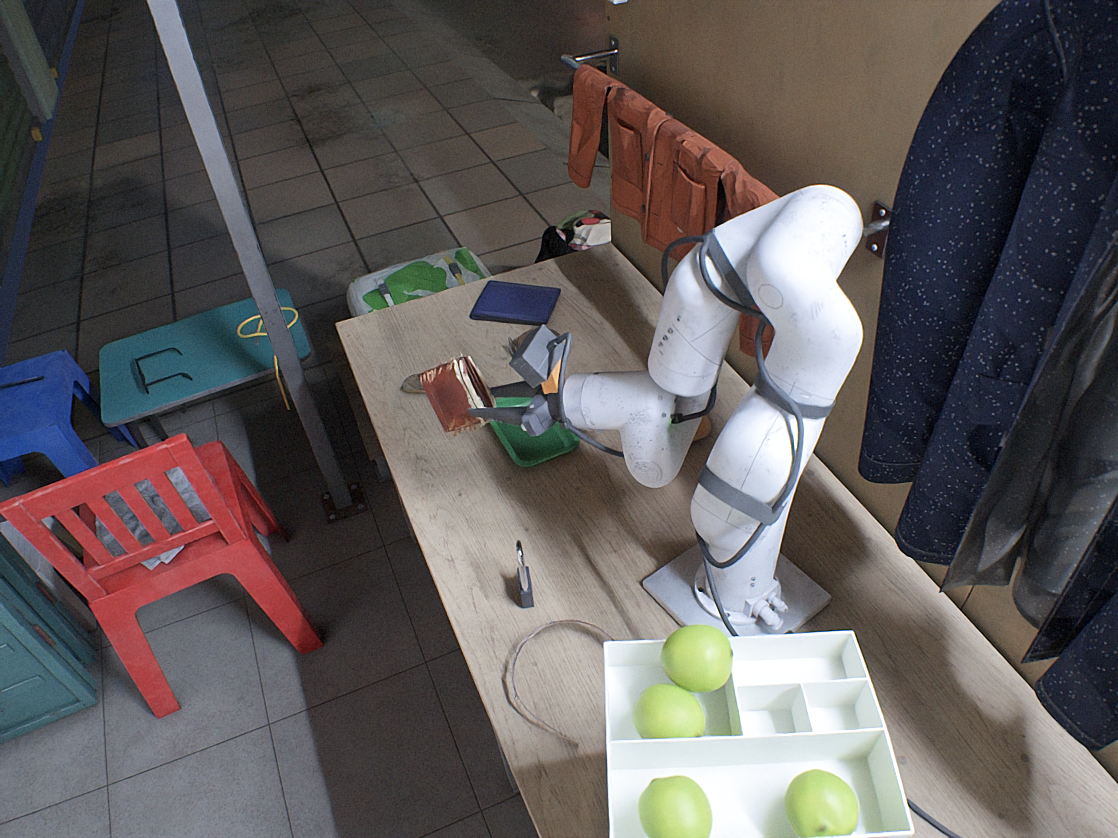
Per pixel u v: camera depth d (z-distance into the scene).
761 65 1.154
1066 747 0.954
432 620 2.005
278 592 1.801
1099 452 0.717
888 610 1.125
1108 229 0.566
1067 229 0.639
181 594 2.095
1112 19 0.539
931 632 1.094
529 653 1.110
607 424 1.000
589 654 1.104
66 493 1.342
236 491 1.798
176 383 2.150
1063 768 0.935
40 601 1.731
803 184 1.160
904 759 0.964
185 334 2.319
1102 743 0.760
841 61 0.997
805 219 0.738
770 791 0.734
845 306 0.713
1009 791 0.922
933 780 0.941
